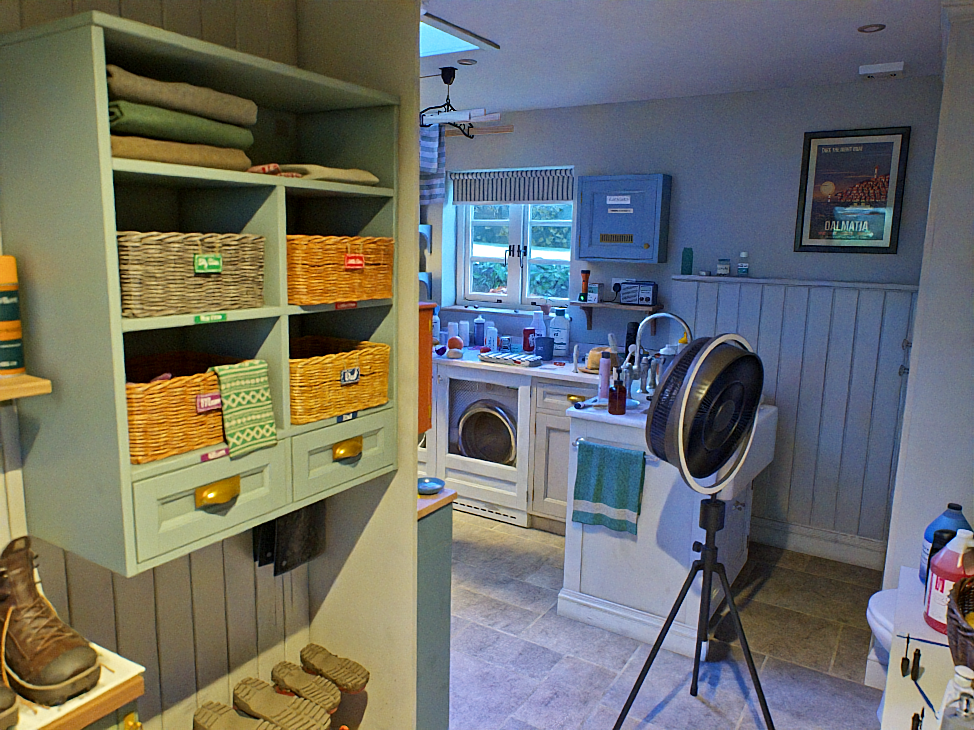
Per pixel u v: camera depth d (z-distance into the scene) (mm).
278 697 1825
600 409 3006
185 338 1656
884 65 3135
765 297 3780
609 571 3013
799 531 3824
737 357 1998
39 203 1239
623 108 4113
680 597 2174
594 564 3046
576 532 3064
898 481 2560
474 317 4839
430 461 4370
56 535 1359
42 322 1285
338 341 1868
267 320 1501
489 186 4735
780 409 3813
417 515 1900
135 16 1497
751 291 3813
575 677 2697
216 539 1396
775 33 2725
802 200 3655
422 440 4493
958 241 2375
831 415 3684
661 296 4137
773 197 3752
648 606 2939
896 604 2305
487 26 2710
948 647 2062
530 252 4795
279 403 1514
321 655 2002
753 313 3822
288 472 1540
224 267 1361
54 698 1139
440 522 2012
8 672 1190
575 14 2546
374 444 1784
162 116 1243
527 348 4351
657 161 4049
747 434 2261
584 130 4255
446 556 2058
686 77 3475
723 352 2020
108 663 1266
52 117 1183
